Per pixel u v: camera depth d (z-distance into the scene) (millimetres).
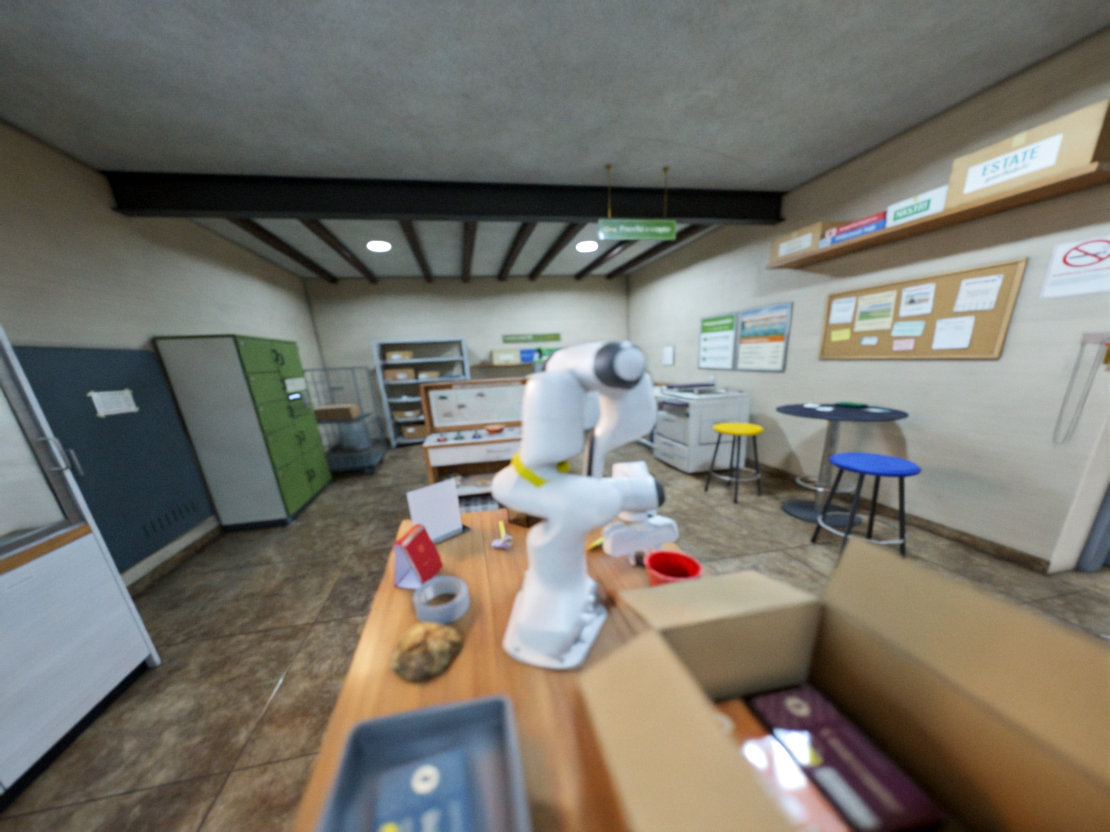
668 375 4711
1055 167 1421
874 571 443
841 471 1927
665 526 876
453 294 5054
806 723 459
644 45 1383
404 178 2290
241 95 1534
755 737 445
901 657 406
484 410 2629
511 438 2332
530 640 611
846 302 2456
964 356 1912
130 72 1390
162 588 1981
